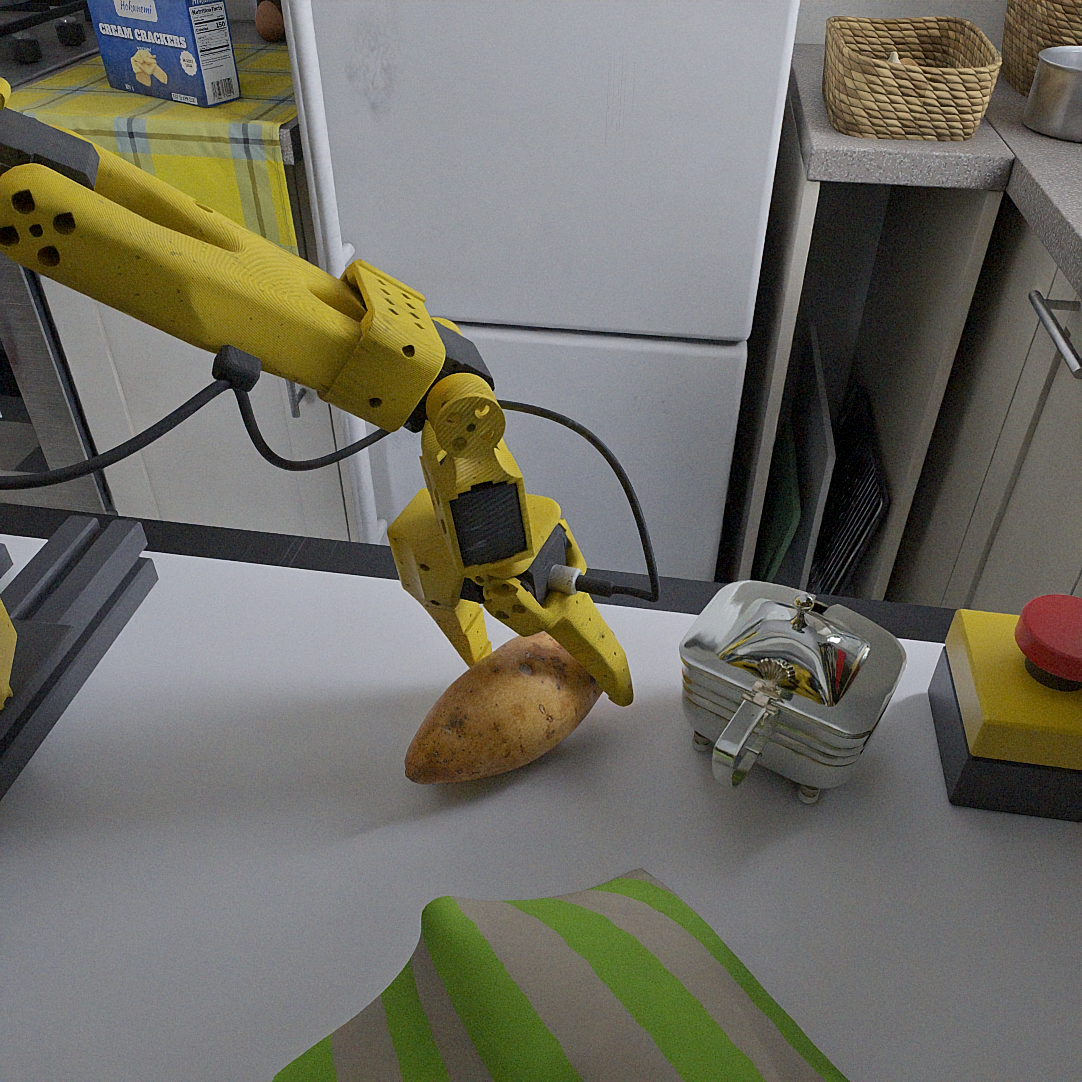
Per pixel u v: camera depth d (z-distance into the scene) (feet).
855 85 3.558
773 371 4.176
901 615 1.661
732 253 3.687
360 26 3.391
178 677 1.519
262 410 4.686
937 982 1.139
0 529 1.834
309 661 1.549
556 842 1.286
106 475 5.057
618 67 3.348
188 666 1.538
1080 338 3.102
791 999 1.121
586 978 0.929
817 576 5.388
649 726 1.447
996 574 3.727
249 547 1.796
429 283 3.949
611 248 3.746
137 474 5.021
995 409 3.845
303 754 1.400
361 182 3.733
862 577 5.110
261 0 4.960
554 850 1.276
